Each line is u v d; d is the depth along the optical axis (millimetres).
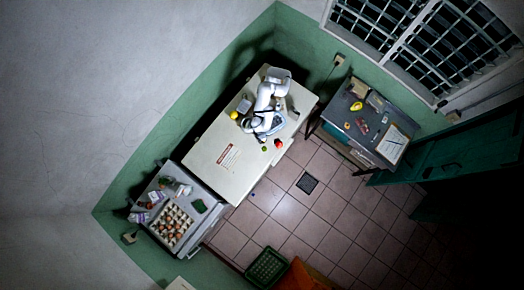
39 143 662
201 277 1577
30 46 449
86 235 1028
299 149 2525
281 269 2186
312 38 1701
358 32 1981
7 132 509
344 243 2267
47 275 605
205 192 1616
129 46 805
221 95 1939
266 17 1638
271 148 1664
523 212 901
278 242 2303
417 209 2243
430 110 1392
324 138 2198
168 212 1572
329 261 2229
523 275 1632
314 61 1951
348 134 1669
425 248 2184
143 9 738
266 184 2450
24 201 698
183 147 1952
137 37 810
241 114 1731
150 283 1094
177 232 1533
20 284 468
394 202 2341
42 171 736
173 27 945
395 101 1617
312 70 2096
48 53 518
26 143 604
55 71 578
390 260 2186
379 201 2354
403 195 2353
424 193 2342
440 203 1938
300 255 2260
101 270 893
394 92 1546
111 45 725
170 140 1659
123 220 1503
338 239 2281
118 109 981
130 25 739
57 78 600
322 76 2067
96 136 947
